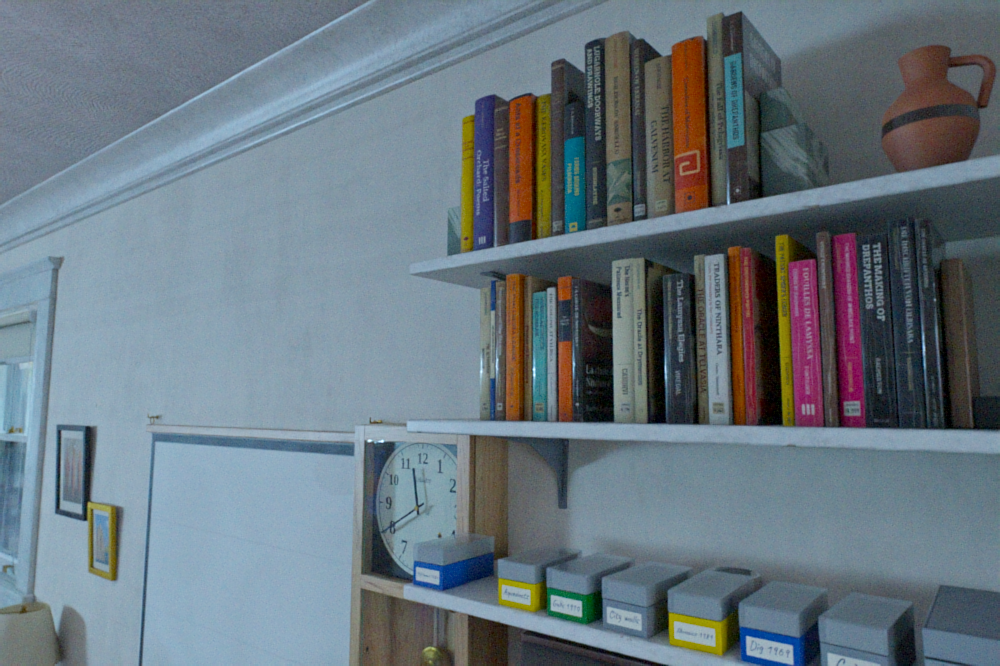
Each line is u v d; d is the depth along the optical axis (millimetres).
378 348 1464
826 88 936
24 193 2638
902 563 832
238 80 1695
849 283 676
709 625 725
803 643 679
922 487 826
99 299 2408
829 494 889
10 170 2394
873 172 890
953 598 700
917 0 876
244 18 1451
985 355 799
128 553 2100
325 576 1482
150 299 2160
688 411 760
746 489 956
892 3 894
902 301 645
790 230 777
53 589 2435
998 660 573
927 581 814
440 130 1404
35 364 2701
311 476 1544
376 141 1530
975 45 832
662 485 1034
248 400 1760
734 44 765
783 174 753
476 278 1073
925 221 637
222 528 1754
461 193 1023
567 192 899
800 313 695
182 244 2059
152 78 1718
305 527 1541
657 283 836
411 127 1461
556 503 1149
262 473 1665
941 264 649
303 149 1705
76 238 2593
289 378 1657
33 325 2832
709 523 984
